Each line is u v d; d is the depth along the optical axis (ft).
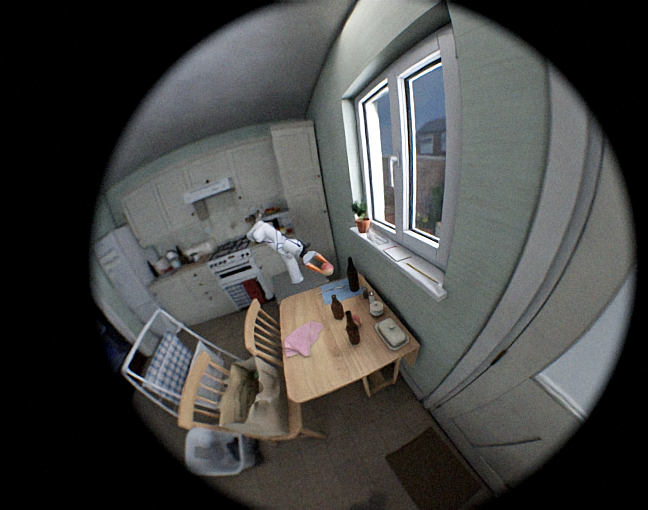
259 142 4.610
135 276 3.149
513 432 0.938
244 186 5.118
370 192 3.391
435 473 1.642
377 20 0.796
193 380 1.470
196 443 1.471
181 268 4.587
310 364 2.201
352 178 3.241
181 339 4.702
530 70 0.307
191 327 5.389
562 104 0.273
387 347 2.382
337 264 7.471
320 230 6.401
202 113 2.552
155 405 1.964
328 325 2.869
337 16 1.003
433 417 2.759
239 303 5.861
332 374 2.054
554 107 0.319
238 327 5.602
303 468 1.895
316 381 1.961
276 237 3.197
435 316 2.009
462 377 1.639
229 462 1.540
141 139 1.692
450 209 1.551
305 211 5.786
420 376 2.925
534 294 0.779
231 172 4.628
